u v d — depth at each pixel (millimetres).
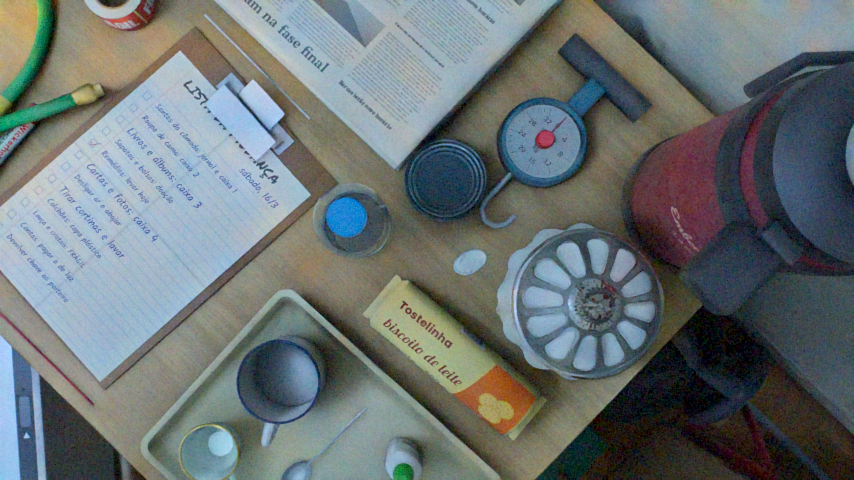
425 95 777
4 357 908
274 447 799
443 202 783
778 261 519
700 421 1393
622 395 1271
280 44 779
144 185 808
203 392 796
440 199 783
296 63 778
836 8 598
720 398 1359
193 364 806
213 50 816
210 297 809
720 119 609
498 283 810
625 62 819
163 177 809
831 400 1475
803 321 1253
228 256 805
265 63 819
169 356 807
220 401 801
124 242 806
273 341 723
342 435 799
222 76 814
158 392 805
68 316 804
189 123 812
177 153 810
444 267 810
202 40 816
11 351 908
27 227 807
